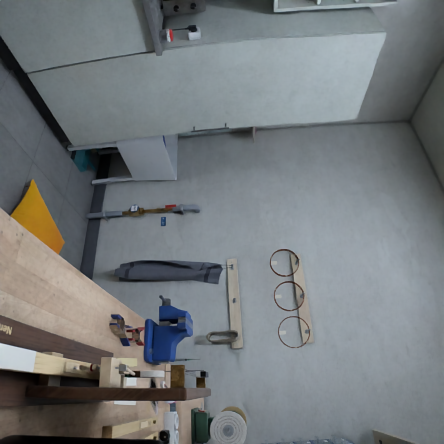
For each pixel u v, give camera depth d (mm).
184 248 2287
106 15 1309
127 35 1400
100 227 2444
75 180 2298
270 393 1770
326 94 1777
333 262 2124
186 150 2739
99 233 2418
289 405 1727
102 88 1688
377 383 1727
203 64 1593
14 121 1609
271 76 1668
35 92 1739
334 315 1952
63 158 2135
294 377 1800
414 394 1673
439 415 1607
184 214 2426
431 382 1692
